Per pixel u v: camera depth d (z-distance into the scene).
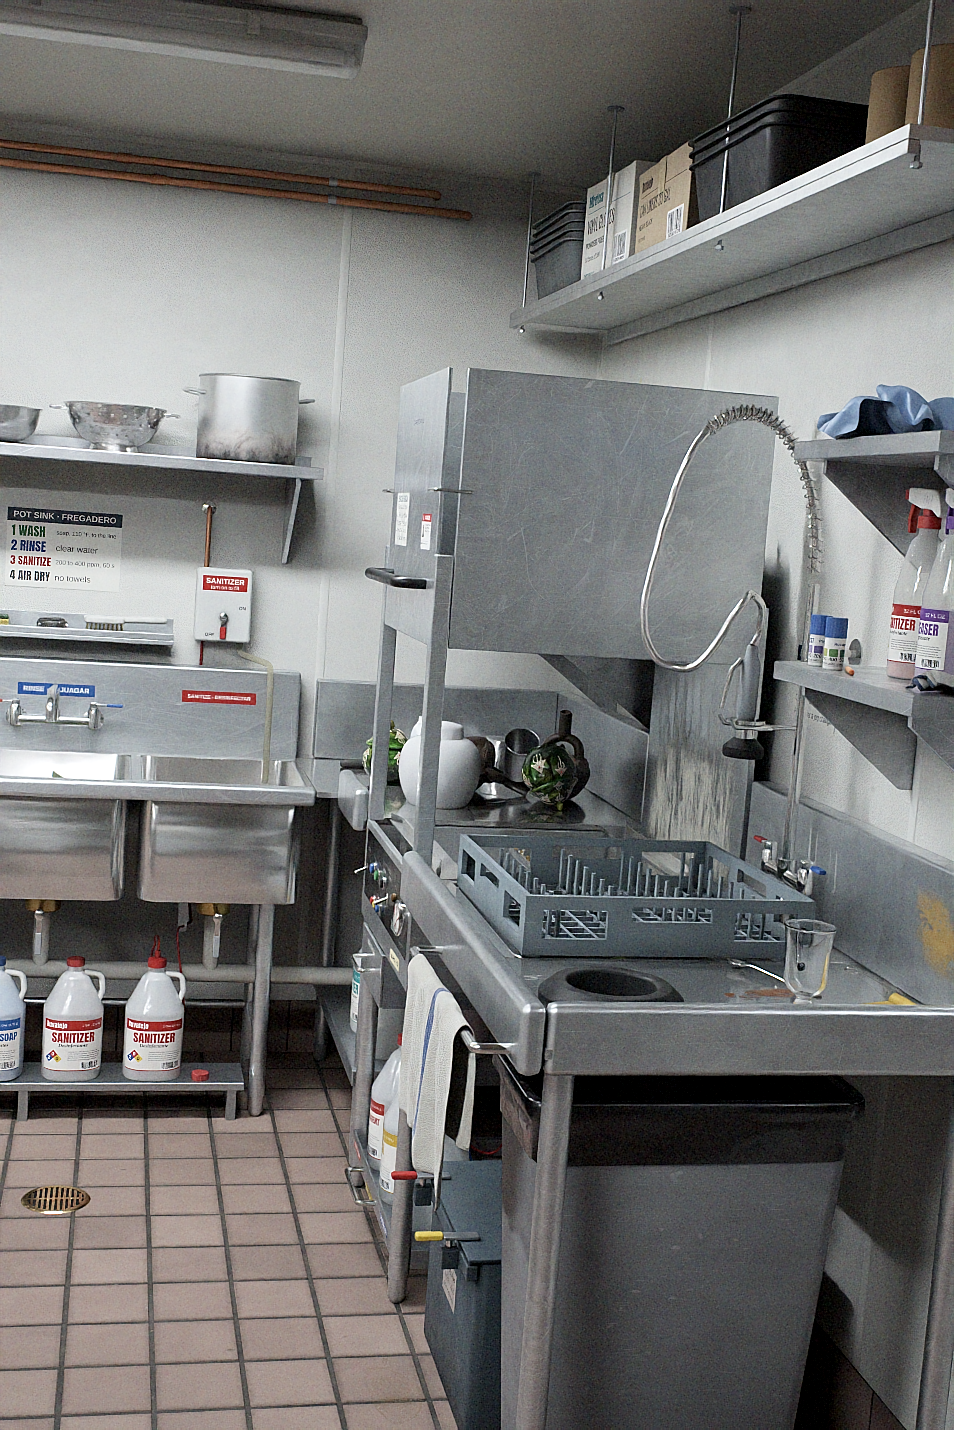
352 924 4.777
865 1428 2.808
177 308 4.462
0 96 4.065
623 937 2.698
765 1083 2.646
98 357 4.435
